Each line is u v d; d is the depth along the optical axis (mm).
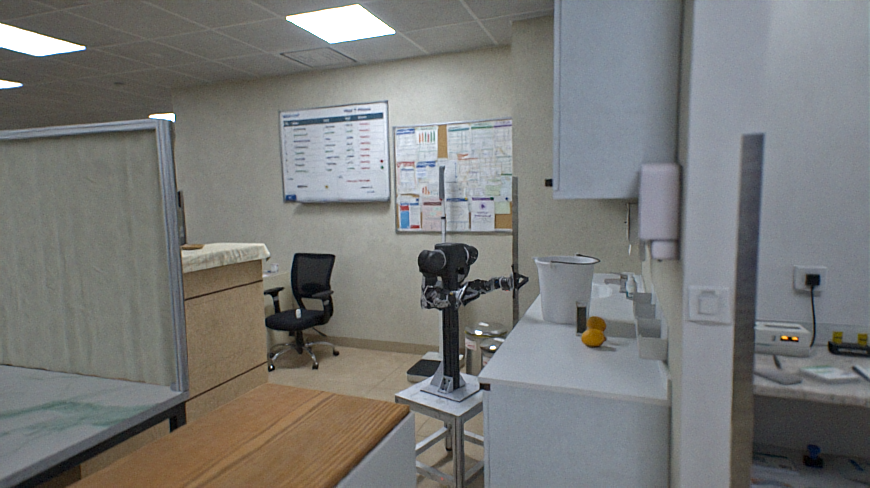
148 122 1751
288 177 4858
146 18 3295
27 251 2095
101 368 2007
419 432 3059
